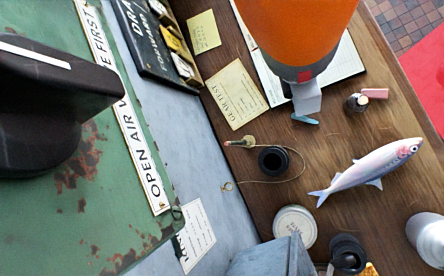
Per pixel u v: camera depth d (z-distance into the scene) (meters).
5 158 0.061
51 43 0.104
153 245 0.107
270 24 0.218
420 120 0.485
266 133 0.580
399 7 1.256
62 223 0.076
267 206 0.580
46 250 0.068
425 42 1.212
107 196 0.097
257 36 0.255
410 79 1.233
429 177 0.480
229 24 0.607
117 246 0.091
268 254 0.364
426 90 1.212
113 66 0.138
